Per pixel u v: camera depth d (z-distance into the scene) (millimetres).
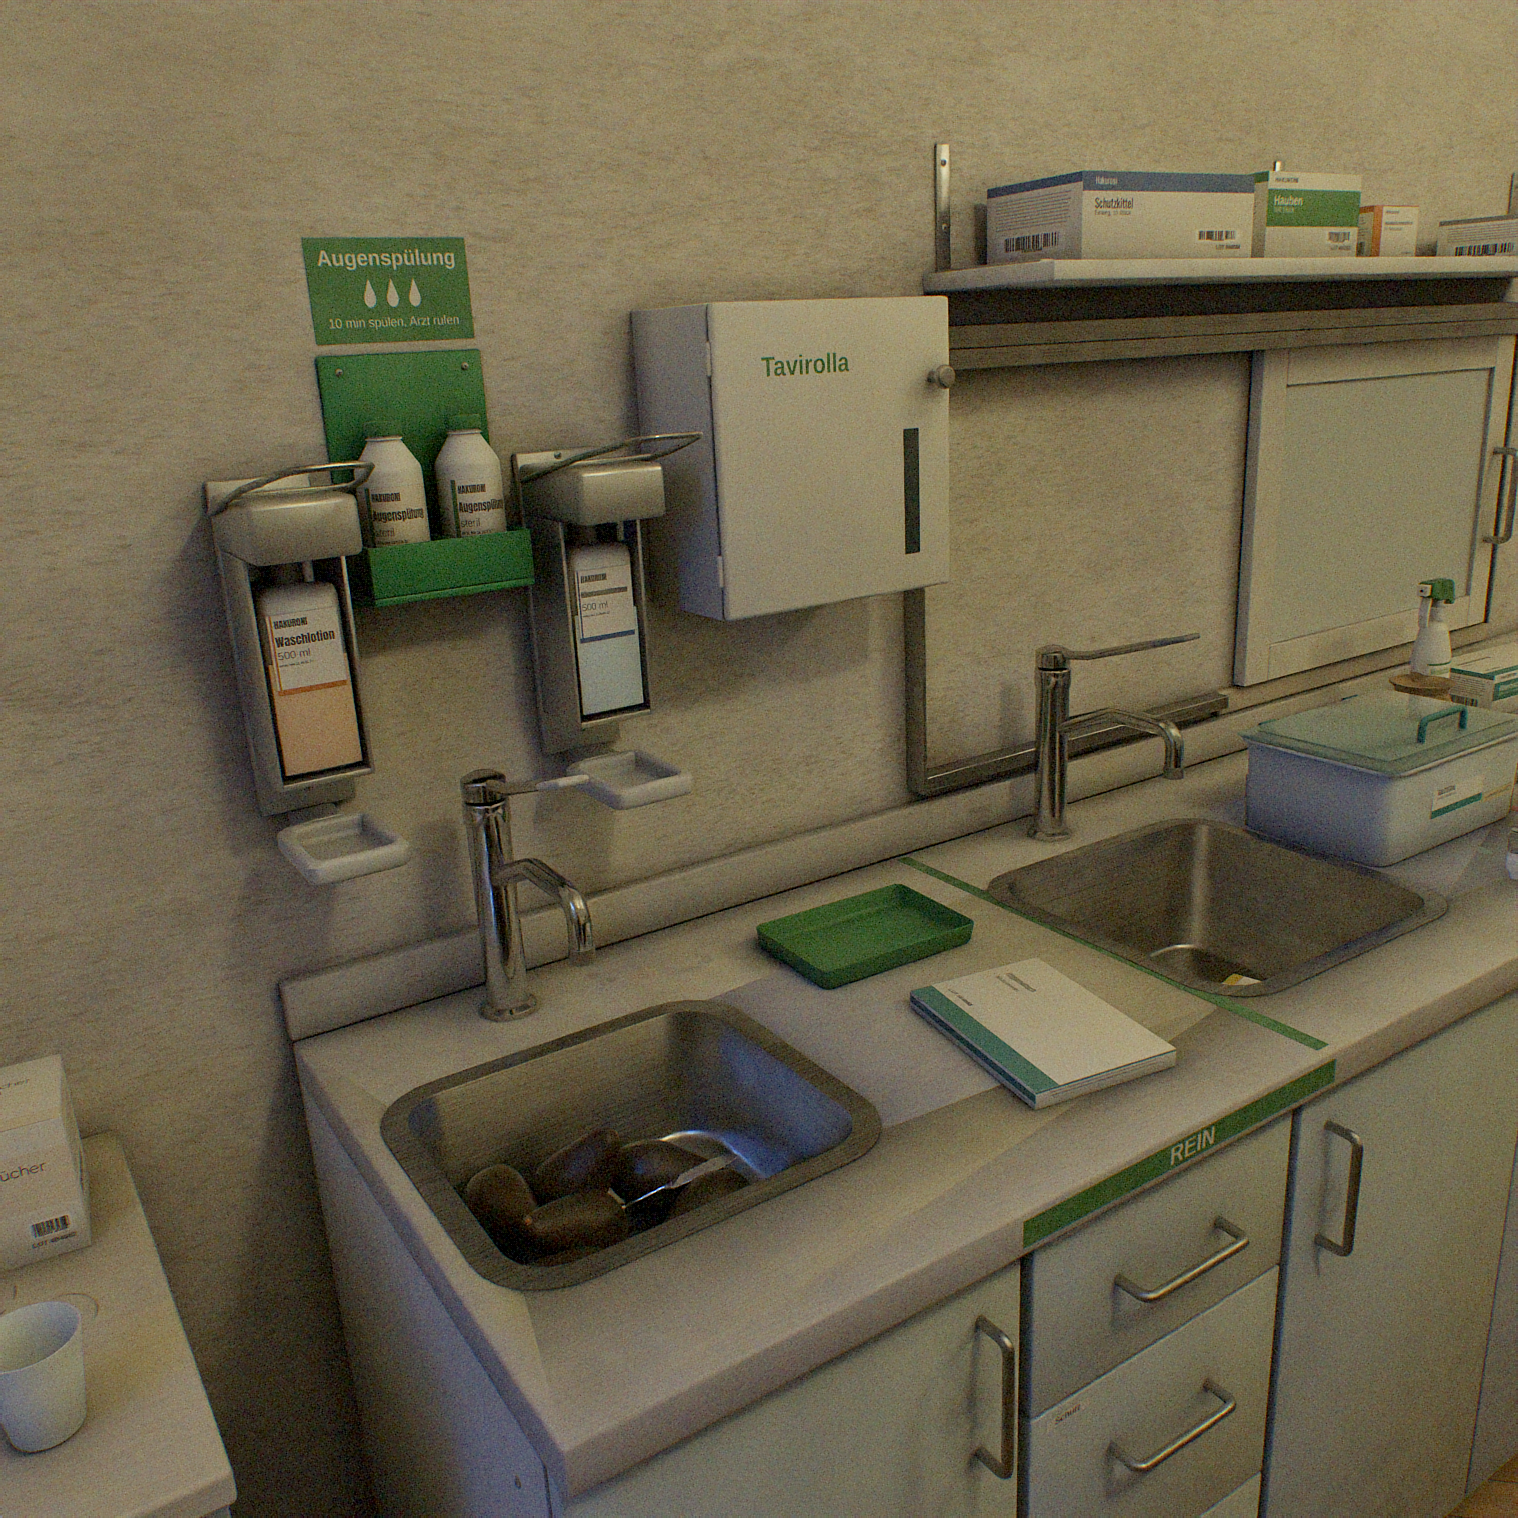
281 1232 1351
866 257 1476
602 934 1459
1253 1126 1134
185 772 1198
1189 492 1860
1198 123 1711
